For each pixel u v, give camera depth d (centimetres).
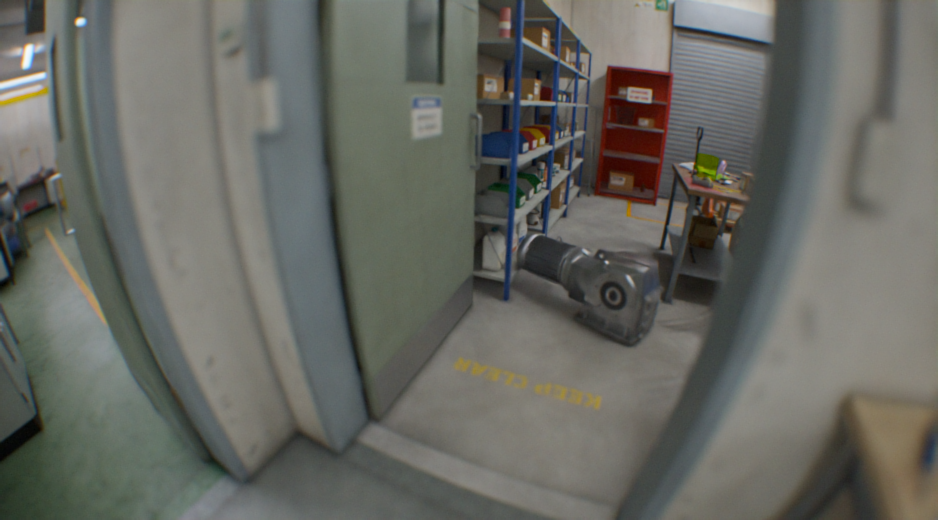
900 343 40.4
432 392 171.4
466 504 118.8
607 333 213.1
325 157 133.6
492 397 169.5
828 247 43.4
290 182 93.0
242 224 99.6
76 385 135.3
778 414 56.9
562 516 113.8
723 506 70.9
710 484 69.9
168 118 73.3
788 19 39.1
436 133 154.6
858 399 45.7
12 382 85.4
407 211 145.4
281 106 83.5
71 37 48.6
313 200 102.6
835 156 38.2
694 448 67.4
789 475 60.1
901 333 39.9
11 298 198.9
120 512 84.7
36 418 100.2
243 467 114.5
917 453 30.4
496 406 164.3
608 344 207.0
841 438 51.6
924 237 33.3
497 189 255.1
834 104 35.4
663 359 193.1
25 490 67.5
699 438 65.9
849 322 45.0
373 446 140.5
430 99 143.6
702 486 71.1
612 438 145.7
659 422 152.0
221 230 98.1
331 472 126.7
